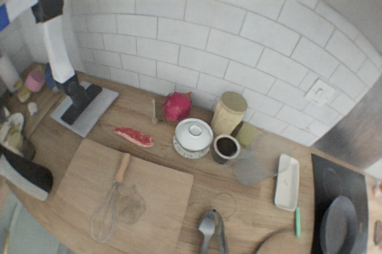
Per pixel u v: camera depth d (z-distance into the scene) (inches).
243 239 13.53
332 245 12.12
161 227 12.70
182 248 12.43
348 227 13.37
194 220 14.29
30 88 17.48
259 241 13.45
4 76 14.41
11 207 11.39
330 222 14.39
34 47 21.04
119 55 19.34
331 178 19.10
